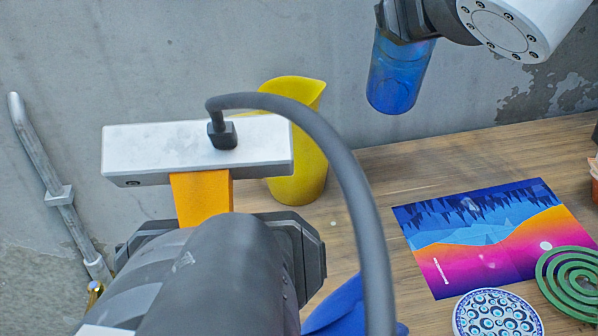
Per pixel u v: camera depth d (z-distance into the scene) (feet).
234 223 0.541
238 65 2.502
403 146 2.894
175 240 0.705
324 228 2.491
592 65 2.825
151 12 2.273
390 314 0.295
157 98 2.551
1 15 2.185
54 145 2.635
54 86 2.428
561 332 2.000
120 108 2.556
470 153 2.806
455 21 1.301
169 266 0.620
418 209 2.529
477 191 2.587
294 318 0.688
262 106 0.492
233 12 2.329
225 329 0.324
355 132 2.875
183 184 0.811
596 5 2.588
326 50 2.522
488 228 2.406
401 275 2.255
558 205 2.476
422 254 2.325
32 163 2.684
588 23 2.649
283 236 0.919
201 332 0.313
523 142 2.838
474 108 2.893
